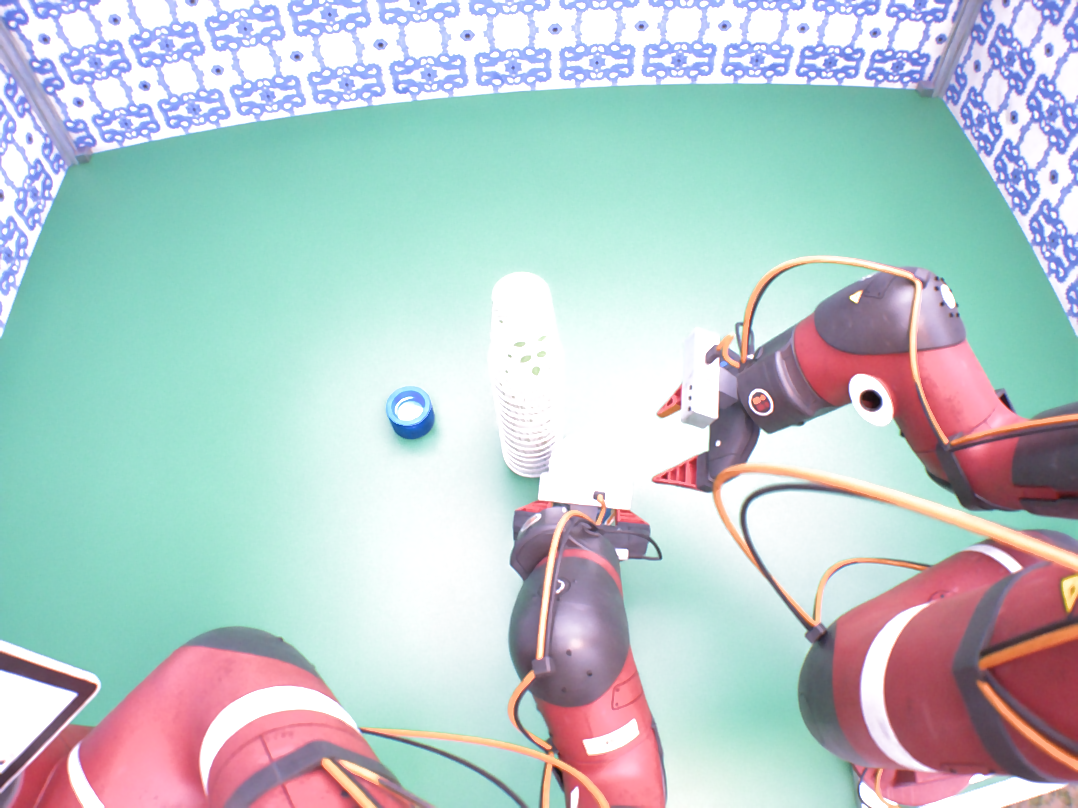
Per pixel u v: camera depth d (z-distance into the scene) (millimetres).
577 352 1041
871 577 864
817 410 574
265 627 844
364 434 979
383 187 1220
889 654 368
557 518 633
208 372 1034
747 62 1320
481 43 1247
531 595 547
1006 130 1167
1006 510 485
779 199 1195
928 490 922
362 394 1011
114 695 789
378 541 902
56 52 1094
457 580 876
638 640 836
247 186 1236
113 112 1244
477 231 1162
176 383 1025
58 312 1104
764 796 736
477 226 1167
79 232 1201
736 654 823
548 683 508
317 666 820
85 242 1186
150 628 837
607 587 557
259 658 443
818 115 1316
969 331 1055
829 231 1158
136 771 403
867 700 378
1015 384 1004
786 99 1340
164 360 1047
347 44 1213
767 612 848
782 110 1321
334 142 1287
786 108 1325
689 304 1082
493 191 1208
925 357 502
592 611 520
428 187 1216
